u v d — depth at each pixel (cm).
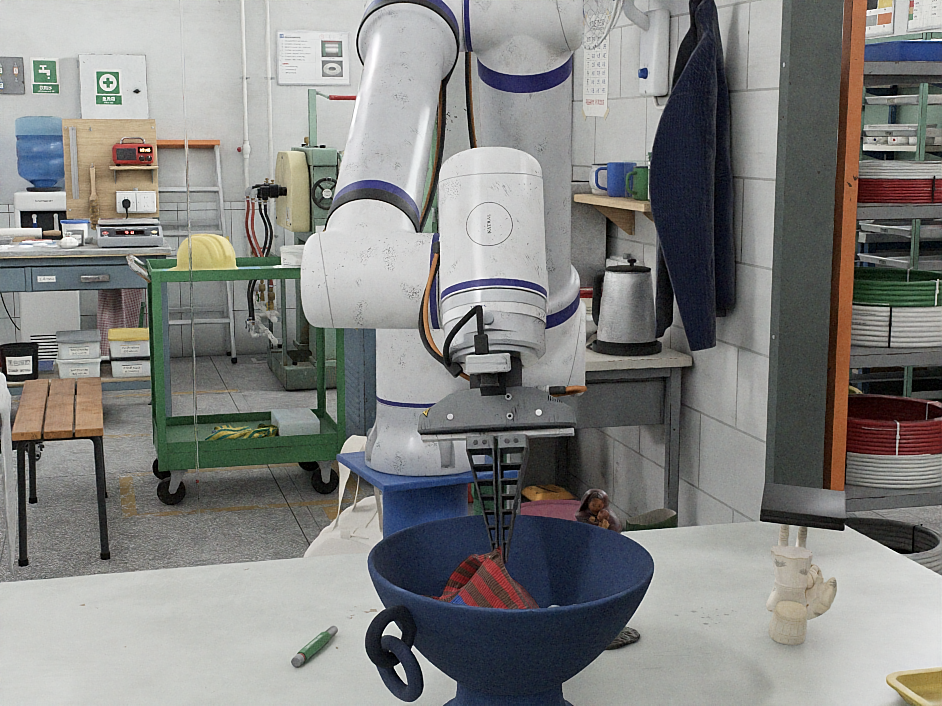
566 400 350.5
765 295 314.8
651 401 356.7
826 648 143.4
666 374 353.0
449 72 178.5
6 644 144.7
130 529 458.9
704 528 186.2
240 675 136.2
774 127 307.4
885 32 691.6
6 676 136.3
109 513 478.1
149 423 624.3
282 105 799.3
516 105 186.8
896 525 364.6
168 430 516.7
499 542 134.7
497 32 179.7
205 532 455.3
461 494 225.6
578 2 176.9
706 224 320.5
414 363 217.9
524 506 389.7
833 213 307.8
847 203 309.7
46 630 148.6
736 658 140.6
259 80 793.8
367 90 162.3
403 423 220.0
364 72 167.2
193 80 784.2
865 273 357.4
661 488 378.4
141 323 771.5
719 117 324.6
